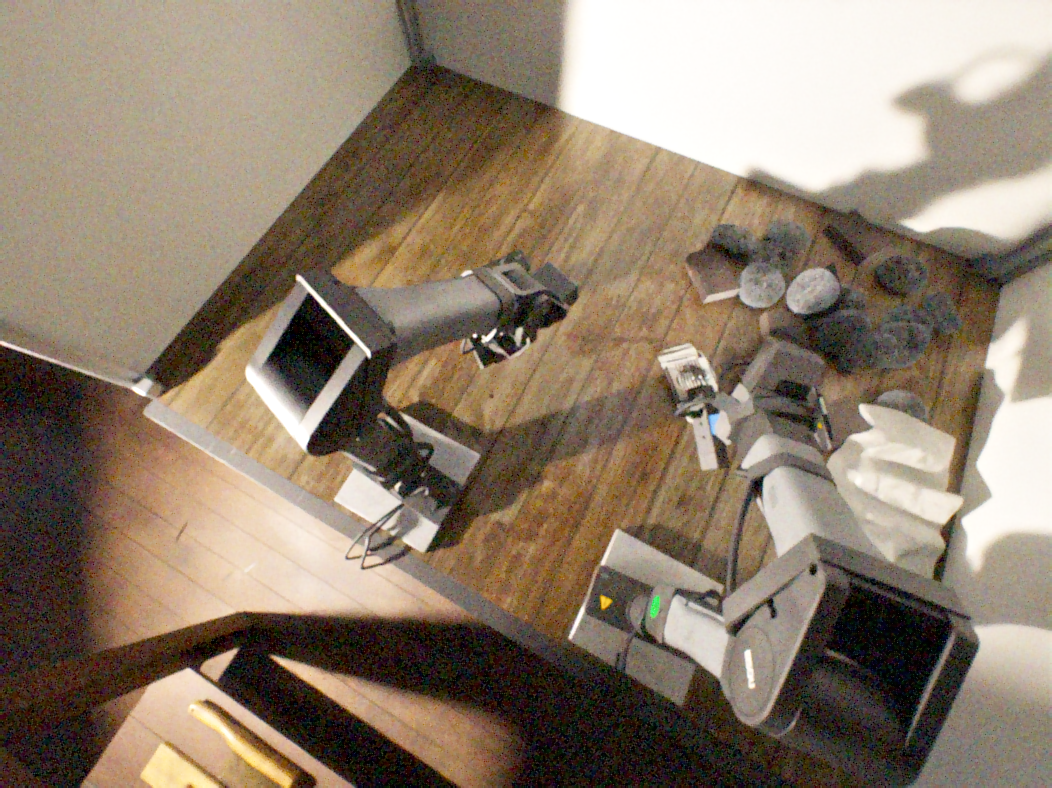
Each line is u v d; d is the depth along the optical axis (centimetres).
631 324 78.3
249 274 83.5
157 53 58.5
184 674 106.9
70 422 150.2
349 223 87.1
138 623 128.9
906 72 62.8
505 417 73.1
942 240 80.8
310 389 30.9
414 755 116.9
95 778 100.3
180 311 78.1
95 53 53.1
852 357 70.7
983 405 71.0
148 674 93.6
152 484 142.5
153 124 61.7
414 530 66.4
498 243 84.7
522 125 94.8
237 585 131.8
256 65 70.8
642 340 77.3
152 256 69.6
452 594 64.6
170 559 134.7
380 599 129.8
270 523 137.7
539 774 115.0
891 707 24.2
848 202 83.1
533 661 123.6
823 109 71.8
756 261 78.9
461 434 72.3
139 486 142.4
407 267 83.3
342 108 90.0
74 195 57.4
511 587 64.4
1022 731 46.9
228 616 123.8
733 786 113.3
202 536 136.8
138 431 148.6
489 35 89.0
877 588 24.4
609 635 61.2
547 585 64.4
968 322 77.1
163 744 100.8
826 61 66.1
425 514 66.2
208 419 74.0
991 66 58.1
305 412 30.3
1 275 54.5
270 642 126.6
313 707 121.0
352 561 133.4
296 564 133.5
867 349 69.3
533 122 95.1
